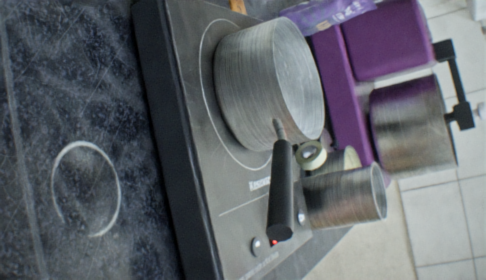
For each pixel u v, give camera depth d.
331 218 0.744
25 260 0.358
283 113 0.535
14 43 0.409
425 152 1.036
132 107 0.531
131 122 0.522
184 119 0.511
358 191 0.721
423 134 1.028
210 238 0.492
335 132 1.109
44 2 0.454
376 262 1.778
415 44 1.045
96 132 0.471
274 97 0.532
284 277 0.738
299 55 0.667
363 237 1.809
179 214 0.508
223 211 0.516
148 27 0.536
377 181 0.791
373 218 0.722
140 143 0.526
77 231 0.414
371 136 1.135
